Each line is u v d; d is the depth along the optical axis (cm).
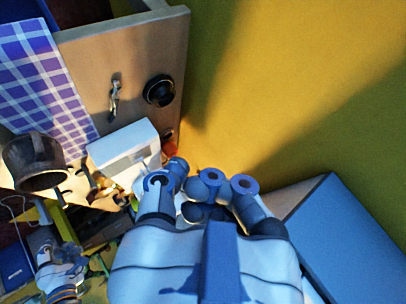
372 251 25.6
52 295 35.3
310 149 31.8
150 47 32.8
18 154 27.7
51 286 36.2
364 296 22.8
